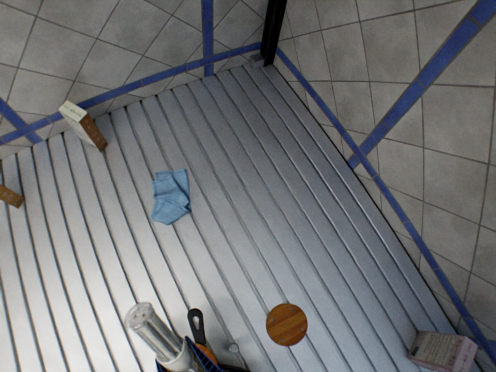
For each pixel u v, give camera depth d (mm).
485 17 343
